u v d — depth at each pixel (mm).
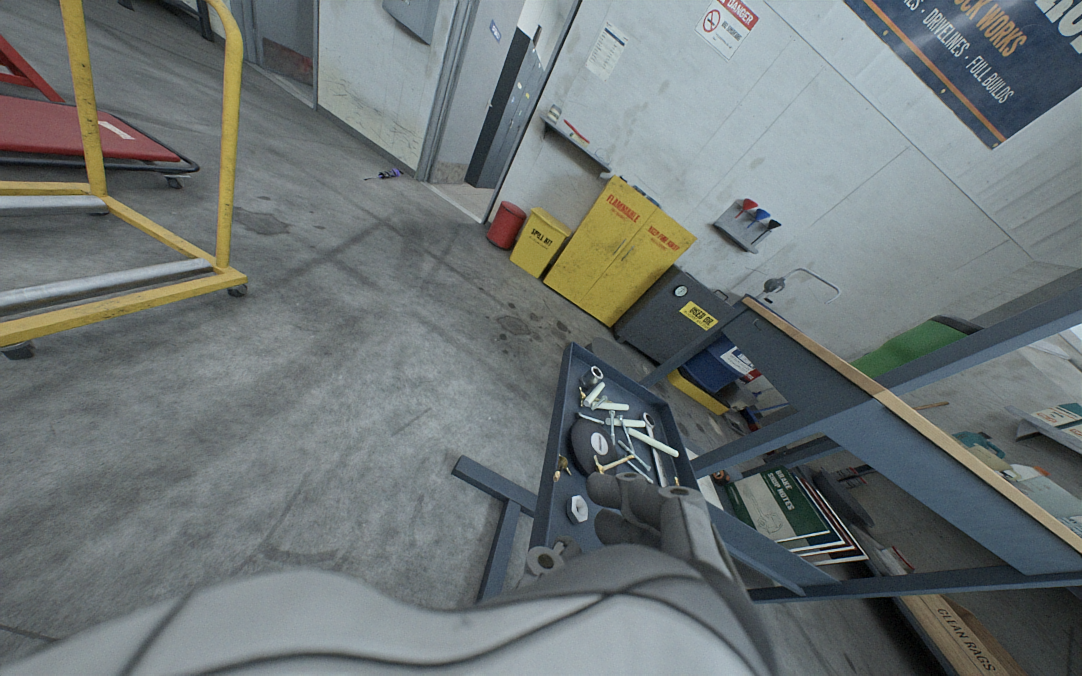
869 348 2344
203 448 540
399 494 663
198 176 1060
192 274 704
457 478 764
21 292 492
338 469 633
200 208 956
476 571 635
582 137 1887
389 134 2320
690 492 89
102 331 585
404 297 1204
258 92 1972
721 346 2110
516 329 1527
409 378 916
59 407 482
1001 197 1698
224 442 563
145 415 530
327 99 2282
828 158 1779
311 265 1044
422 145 2319
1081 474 1321
